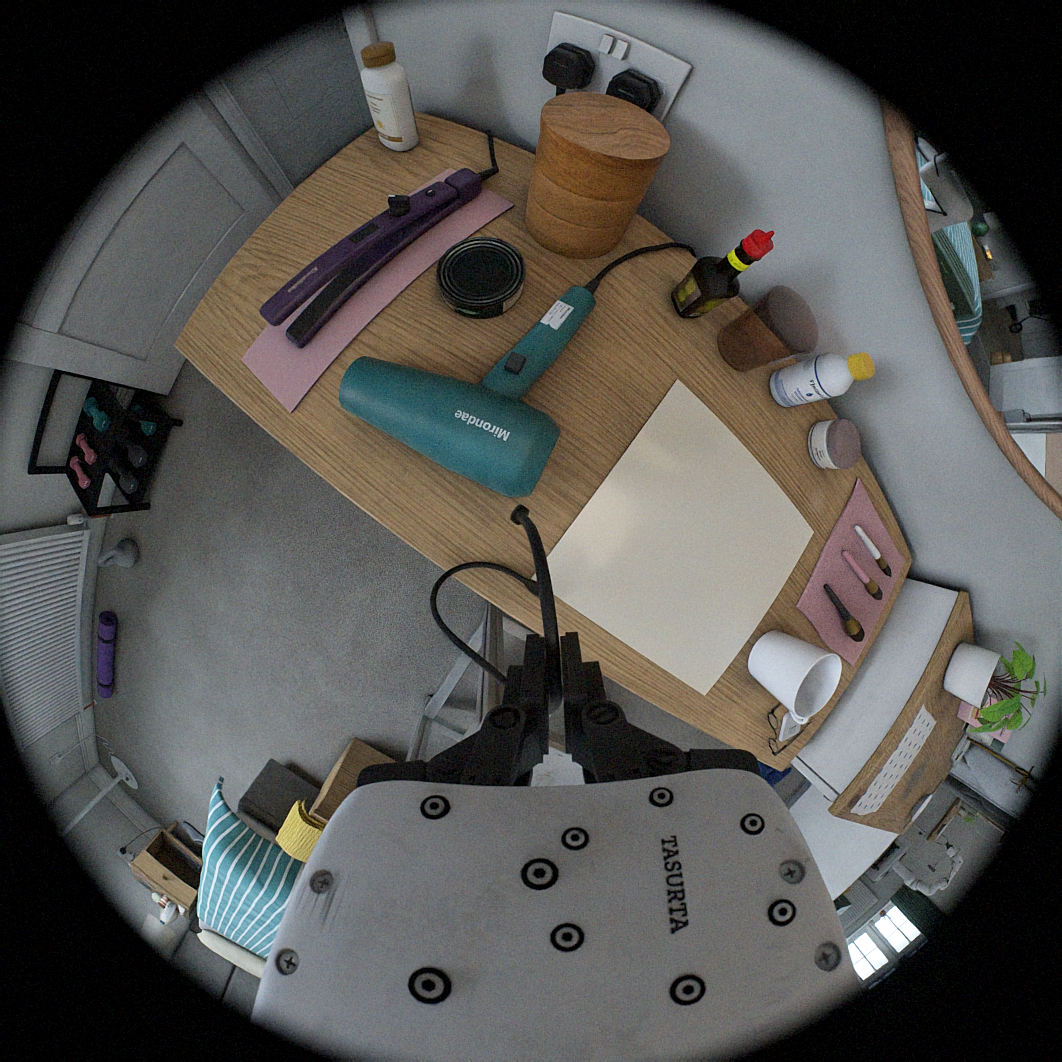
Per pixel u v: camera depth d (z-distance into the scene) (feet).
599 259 1.023
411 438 0.876
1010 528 0.640
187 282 2.139
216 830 1.971
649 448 1.123
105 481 2.639
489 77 0.602
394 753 3.831
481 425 0.821
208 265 2.229
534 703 0.324
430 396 0.824
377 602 3.570
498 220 0.964
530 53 0.455
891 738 1.116
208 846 1.799
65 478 1.887
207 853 1.757
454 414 0.818
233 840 2.029
